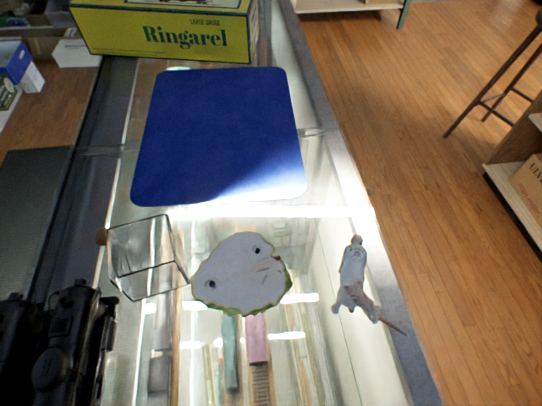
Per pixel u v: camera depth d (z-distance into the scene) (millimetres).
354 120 2111
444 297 1421
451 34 2795
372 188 1778
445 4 3138
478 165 1890
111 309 392
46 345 323
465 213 1687
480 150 1963
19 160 1860
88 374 332
